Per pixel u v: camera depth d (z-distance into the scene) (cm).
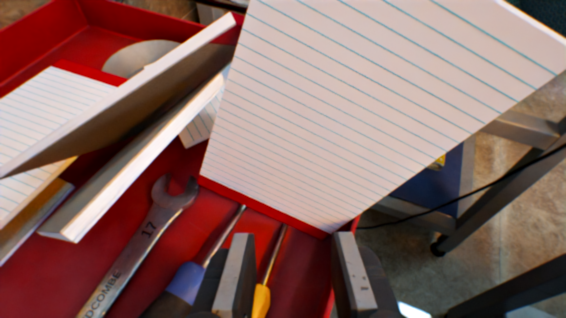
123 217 25.7
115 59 34.6
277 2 11.6
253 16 12.3
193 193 26.4
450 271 97.0
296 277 23.2
